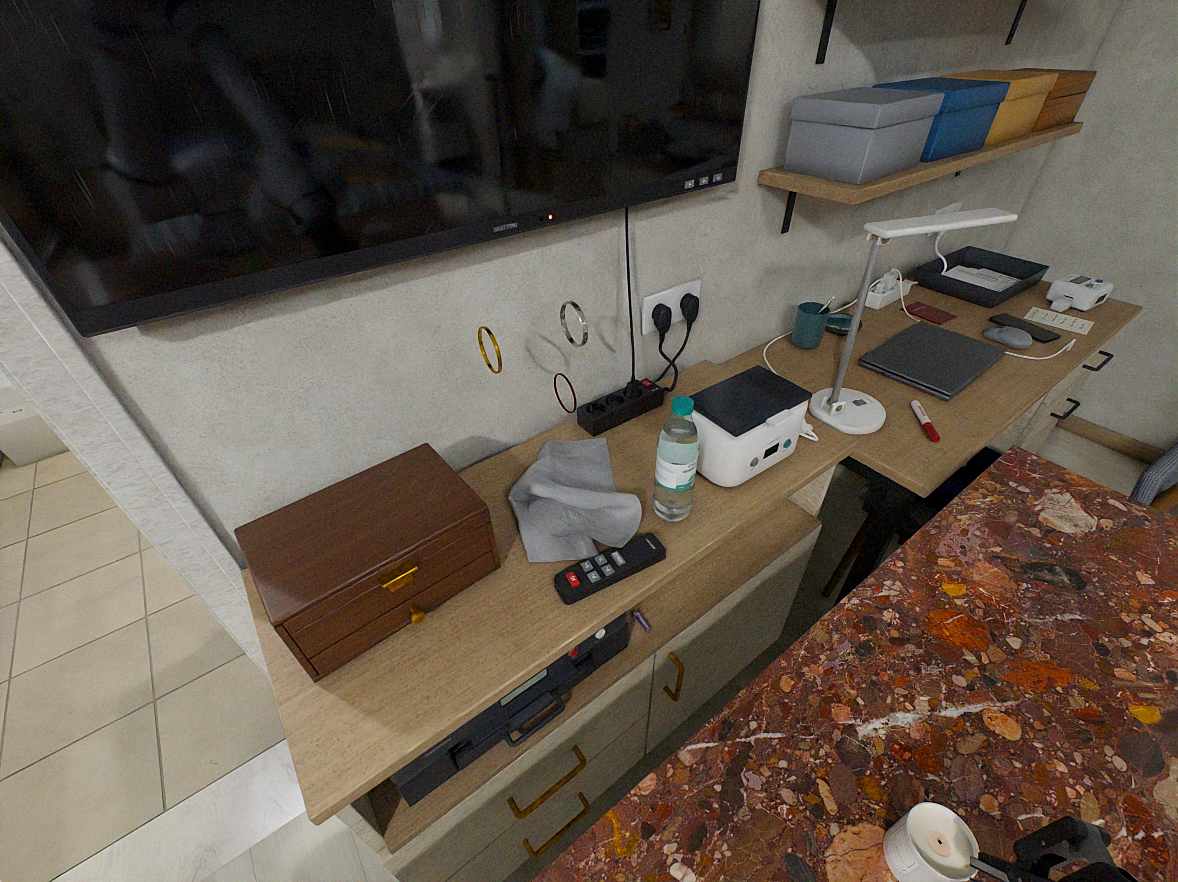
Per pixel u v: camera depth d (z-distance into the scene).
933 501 1.286
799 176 1.022
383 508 0.686
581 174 0.763
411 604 0.682
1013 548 0.785
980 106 1.094
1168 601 0.710
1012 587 0.732
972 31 1.276
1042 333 1.404
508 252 0.821
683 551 0.793
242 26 0.479
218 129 0.504
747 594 1.057
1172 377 1.949
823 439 0.993
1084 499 0.860
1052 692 0.619
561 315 0.798
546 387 1.015
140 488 0.666
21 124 0.430
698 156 0.877
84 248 0.489
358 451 0.837
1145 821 0.520
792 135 1.017
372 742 0.591
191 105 0.484
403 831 0.698
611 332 1.047
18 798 1.260
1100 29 1.701
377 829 0.684
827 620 0.698
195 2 0.454
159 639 1.580
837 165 0.976
